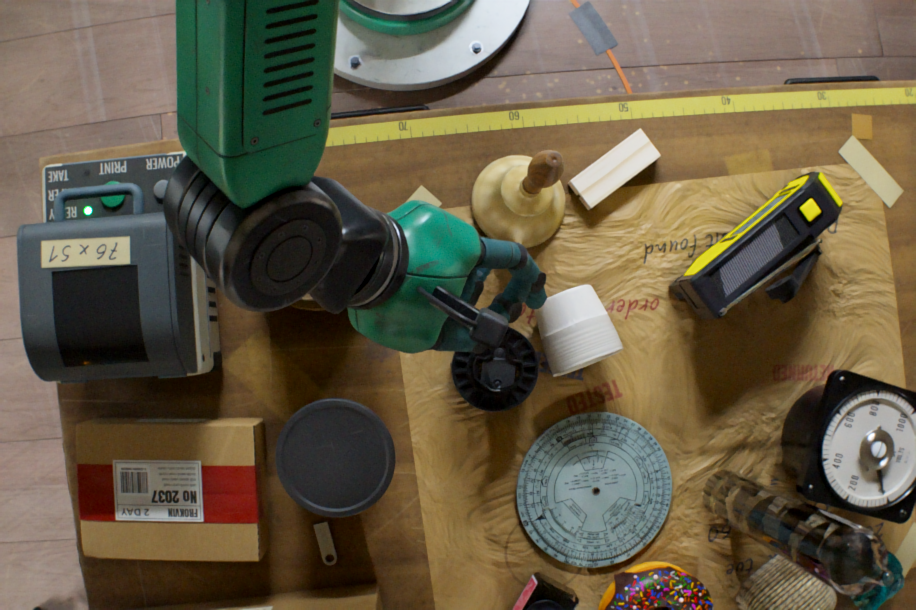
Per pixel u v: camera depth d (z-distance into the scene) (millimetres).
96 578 806
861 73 1743
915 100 857
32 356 671
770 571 789
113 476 752
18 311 1649
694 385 837
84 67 1667
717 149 845
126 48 1672
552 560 827
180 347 677
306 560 816
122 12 1673
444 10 1592
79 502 750
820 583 766
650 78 1720
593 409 832
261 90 401
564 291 783
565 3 1716
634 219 839
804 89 851
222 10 373
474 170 833
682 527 833
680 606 788
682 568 833
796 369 843
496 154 834
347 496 737
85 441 752
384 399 824
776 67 1734
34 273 664
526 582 825
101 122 1667
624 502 825
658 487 827
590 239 836
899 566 808
